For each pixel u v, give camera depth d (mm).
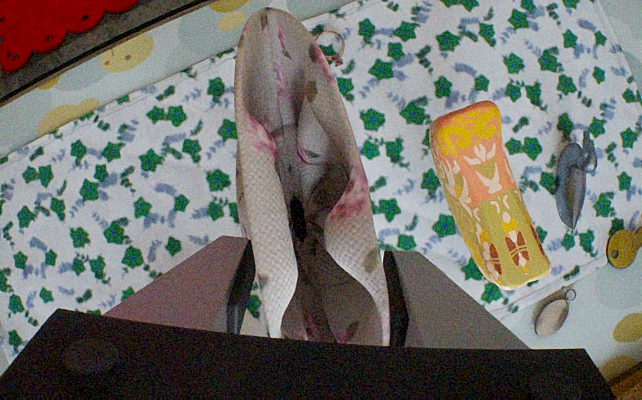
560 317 328
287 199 159
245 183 106
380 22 345
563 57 338
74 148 352
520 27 340
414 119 342
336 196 149
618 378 323
